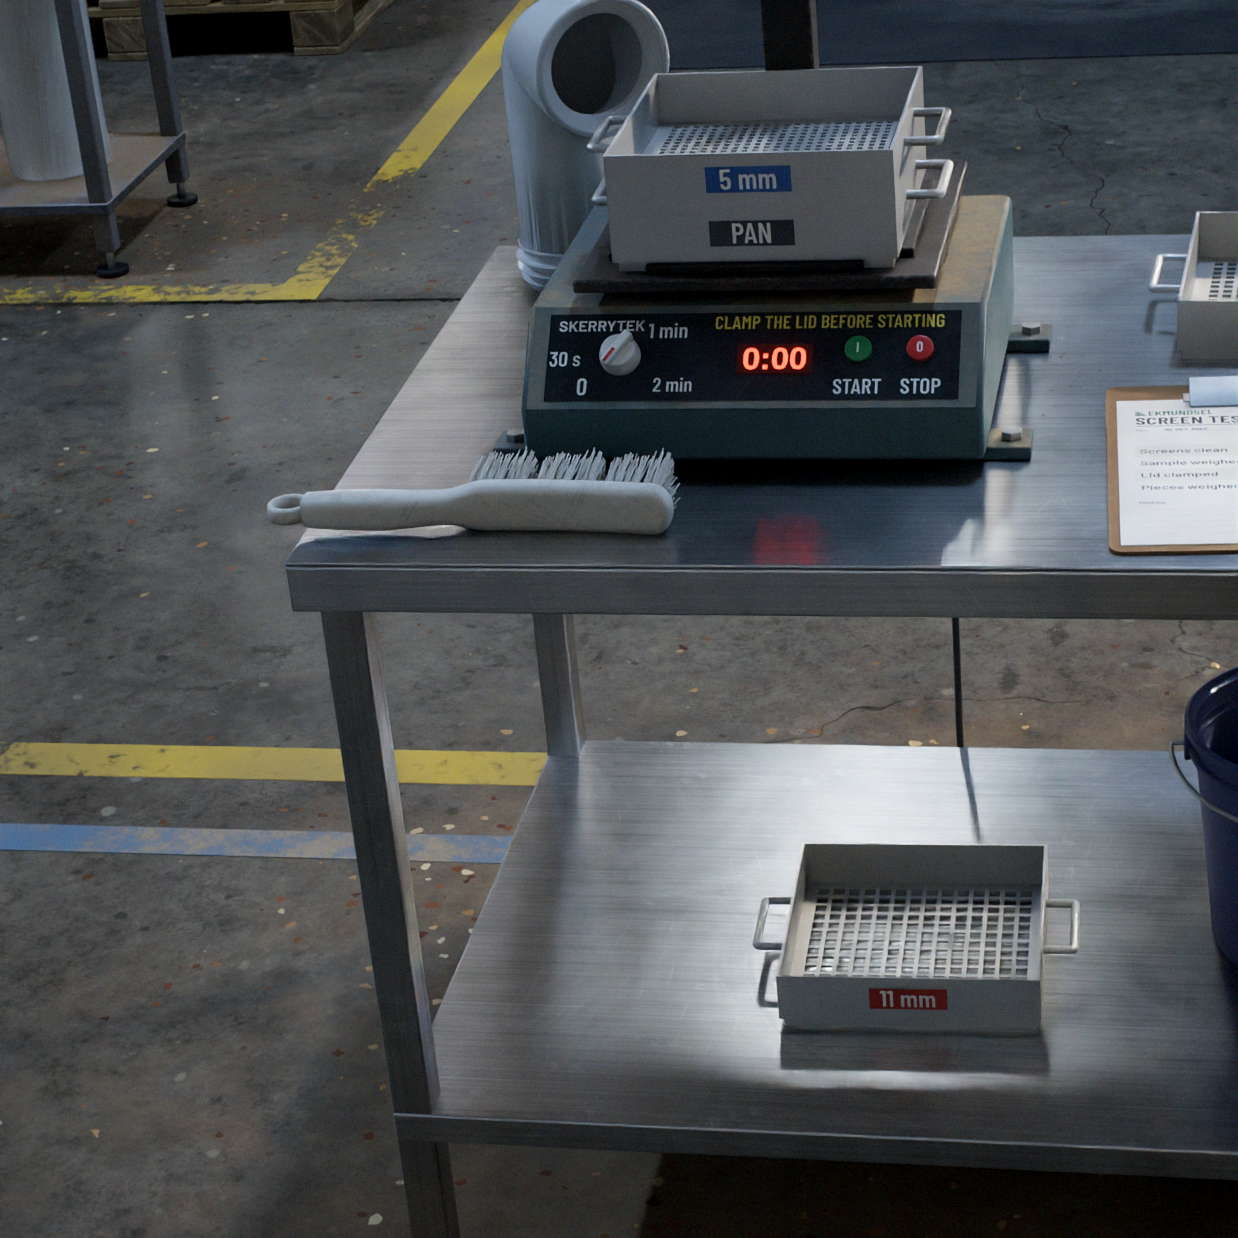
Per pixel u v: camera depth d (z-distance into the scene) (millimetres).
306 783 3573
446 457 2492
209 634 3970
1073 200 5285
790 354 2383
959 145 5631
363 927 3264
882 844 2838
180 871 3408
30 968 3245
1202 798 2596
